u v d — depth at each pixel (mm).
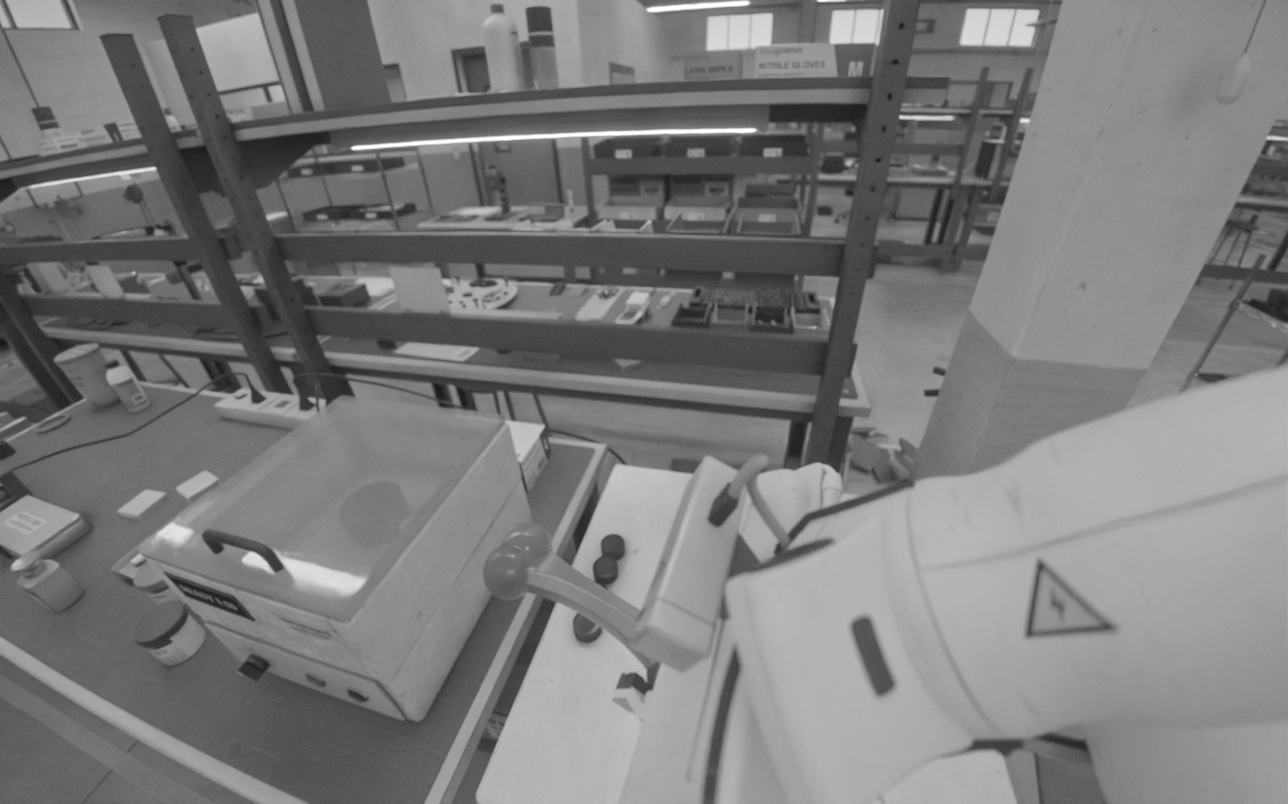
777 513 248
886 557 148
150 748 1211
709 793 117
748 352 1118
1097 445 121
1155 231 542
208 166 1267
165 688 607
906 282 4349
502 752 474
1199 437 102
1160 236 543
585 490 950
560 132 1076
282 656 547
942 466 883
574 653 566
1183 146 489
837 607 132
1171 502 99
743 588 132
